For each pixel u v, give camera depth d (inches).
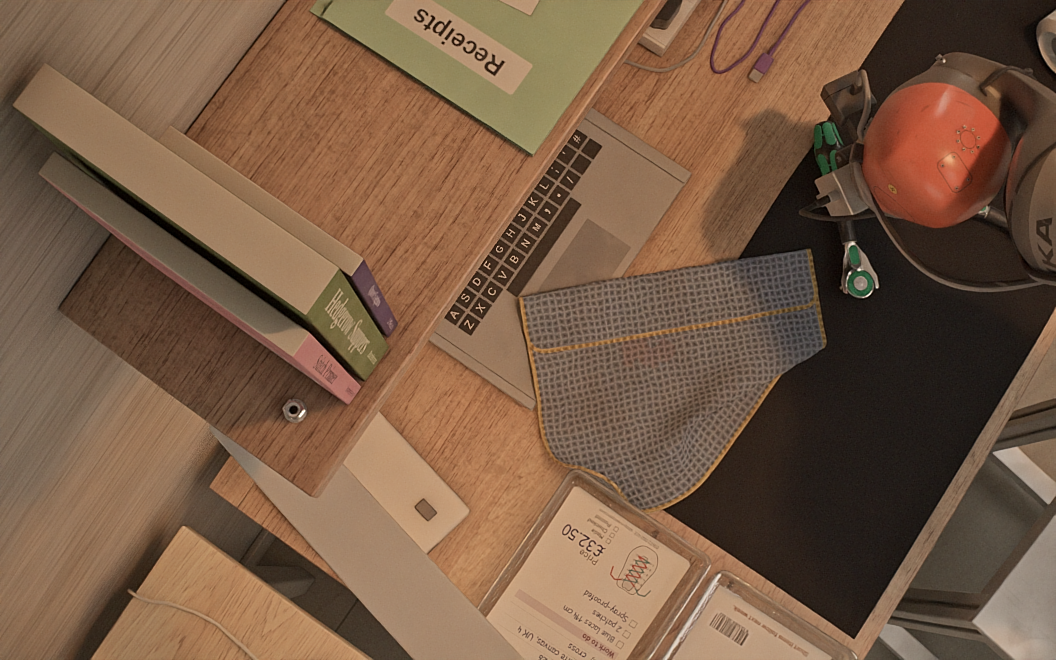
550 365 56.75
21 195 29.18
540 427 56.60
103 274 34.73
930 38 60.45
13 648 48.36
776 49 60.26
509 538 56.09
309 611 83.73
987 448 56.99
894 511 56.41
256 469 39.84
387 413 57.00
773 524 56.27
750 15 60.56
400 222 35.08
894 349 57.72
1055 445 86.20
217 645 55.08
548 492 56.46
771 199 58.94
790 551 56.06
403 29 35.82
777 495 56.49
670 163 58.62
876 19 60.62
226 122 35.54
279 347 25.72
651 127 59.49
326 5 36.15
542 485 56.51
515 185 35.30
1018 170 40.15
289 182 35.25
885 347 57.73
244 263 24.79
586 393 57.15
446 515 55.53
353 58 35.91
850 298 58.12
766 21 60.34
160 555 61.32
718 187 59.01
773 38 60.36
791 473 56.67
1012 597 54.87
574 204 58.17
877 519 56.34
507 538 56.09
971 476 56.76
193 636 55.13
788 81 59.98
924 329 57.90
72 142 25.20
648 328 57.60
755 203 58.90
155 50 31.02
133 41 29.73
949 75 45.36
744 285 57.82
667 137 59.41
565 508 56.15
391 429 56.20
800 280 58.01
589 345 57.01
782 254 58.14
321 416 34.12
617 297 57.38
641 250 58.44
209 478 61.27
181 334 34.46
